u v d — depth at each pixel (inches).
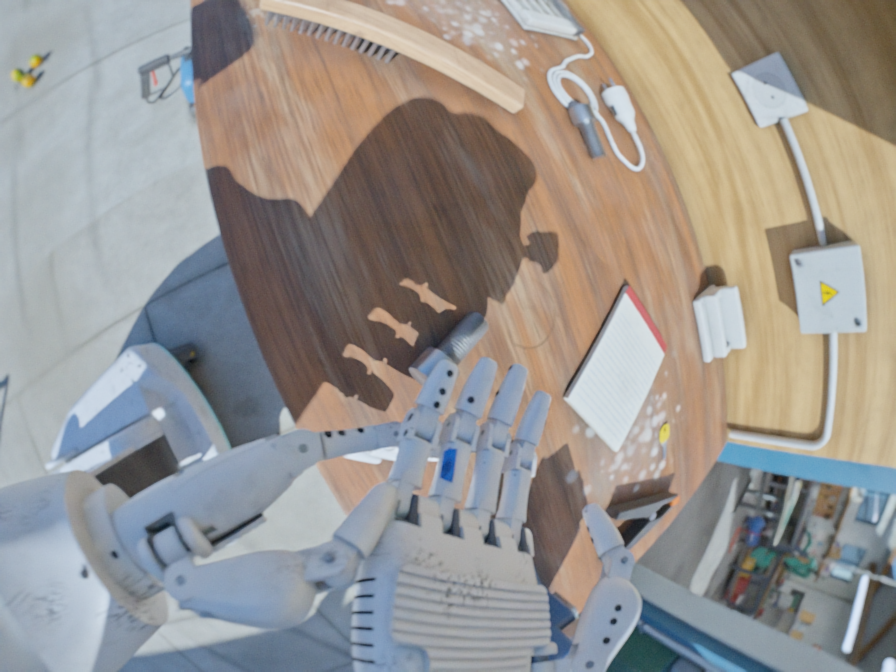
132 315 32.22
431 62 8.99
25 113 17.32
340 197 8.98
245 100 7.76
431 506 4.78
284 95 8.23
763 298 13.21
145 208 32.43
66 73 20.26
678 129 13.80
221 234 7.78
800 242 9.71
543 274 11.41
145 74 22.26
